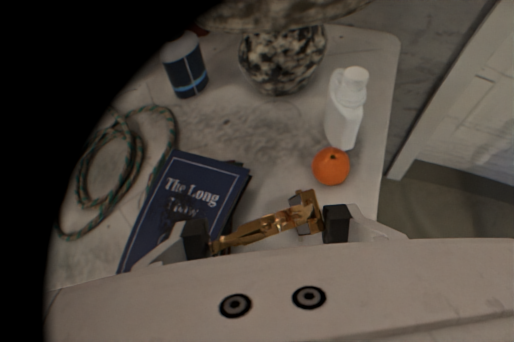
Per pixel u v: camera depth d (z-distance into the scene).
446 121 0.990
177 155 0.320
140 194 0.366
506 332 0.082
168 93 0.371
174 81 0.319
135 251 0.303
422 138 0.942
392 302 0.079
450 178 1.337
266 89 0.397
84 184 0.318
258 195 0.427
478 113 0.916
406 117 0.849
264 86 0.386
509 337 0.081
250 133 0.423
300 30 0.298
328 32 0.462
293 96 0.443
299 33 0.301
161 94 0.366
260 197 0.428
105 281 0.064
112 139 0.337
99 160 0.330
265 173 0.430
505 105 0.843
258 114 0.426
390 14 0.445
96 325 0.053
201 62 0.326
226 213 0.343
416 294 0.083
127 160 0.336
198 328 0.061
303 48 0.330
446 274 0.091
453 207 1.333
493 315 0.084
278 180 0.436
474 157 1.217
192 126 0.391
